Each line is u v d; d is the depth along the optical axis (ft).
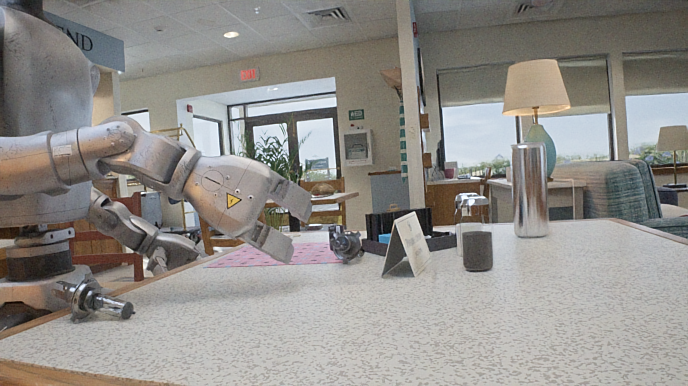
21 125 1.560
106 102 16.017
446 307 1.216
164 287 1.702
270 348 1.004
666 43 16.053
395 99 18.896
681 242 1.759
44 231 1.829
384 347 0.965
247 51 19.161
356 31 17.596
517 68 6.516
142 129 1.444
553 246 1.961
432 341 0.977
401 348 0.951
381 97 19.035
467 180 14.235
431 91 18.505
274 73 20.138
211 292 1.579
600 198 5.726
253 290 1.573
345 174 19.664
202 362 0.939
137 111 22.515
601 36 16.675
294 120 25.997
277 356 0.954
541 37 17.260
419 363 0.866
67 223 6.203
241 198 1.437
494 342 0.936
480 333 0.998
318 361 0.914
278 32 16.996
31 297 1.660
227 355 0.974
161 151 1.412
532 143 2.183
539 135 6.581
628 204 5.437
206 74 20.985
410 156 12.135
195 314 1.311
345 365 0.885
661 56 16.386
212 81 20.931
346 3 14.592
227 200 1.426
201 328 1.175
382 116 19.084
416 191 12.171
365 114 19.257
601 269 1.465
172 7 13.535
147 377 0.868
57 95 1.710
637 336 0.872
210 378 0.856
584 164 6.707
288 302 1.387
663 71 16.399
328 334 1.074
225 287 1.646
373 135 19.238
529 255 1.813
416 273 1.608
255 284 1.666
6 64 1.502
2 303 1.650
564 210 7.687
